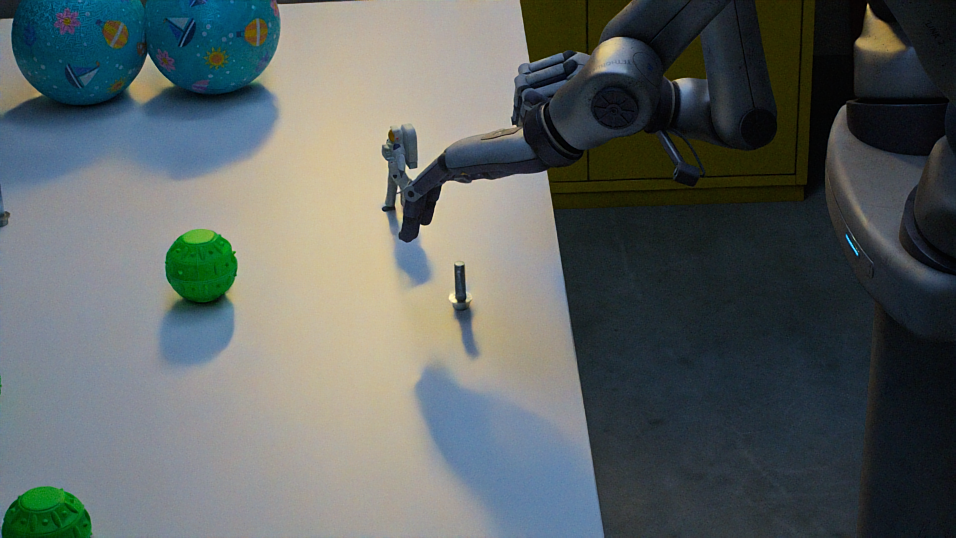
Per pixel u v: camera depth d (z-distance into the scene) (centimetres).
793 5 381.2
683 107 217.3
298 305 203.7
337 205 223.9
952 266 204.6
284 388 189.4
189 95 253.5
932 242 205.5
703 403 335.7
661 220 396.5
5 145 241.7
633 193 400.9
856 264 218.7
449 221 219.5
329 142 239.1
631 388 340.7
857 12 408.6
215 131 243.1
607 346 353.5
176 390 189.6
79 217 223.3
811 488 312.4
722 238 388.9
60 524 160.3
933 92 230.4
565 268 379.8
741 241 387.5
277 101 250.7
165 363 194.2
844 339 353.0
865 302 364.7
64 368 193.8
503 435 181.0
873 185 223.8
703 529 303.7
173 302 205.1
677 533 303.1
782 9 381.6
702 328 358.1
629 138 394.1
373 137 240.0
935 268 205.8
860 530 246.6
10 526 160.7
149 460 179.0
